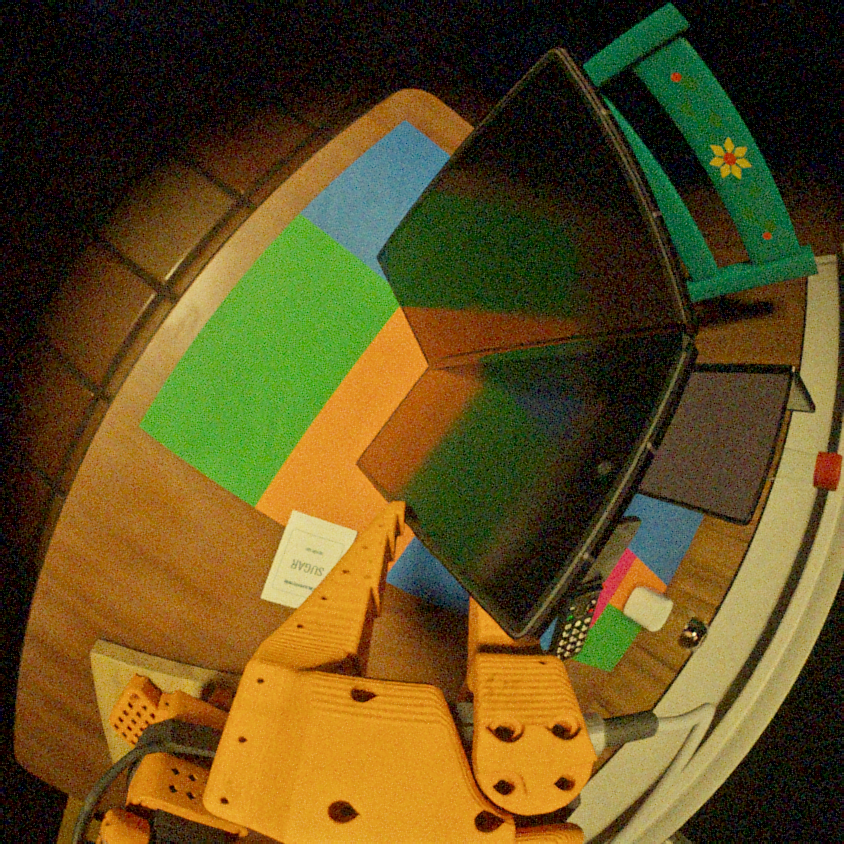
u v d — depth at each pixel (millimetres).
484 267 115
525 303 107
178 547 176
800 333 367
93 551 157
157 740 97
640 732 51
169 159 690
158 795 71
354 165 181
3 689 477
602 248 71
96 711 156
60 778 133
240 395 178
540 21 983
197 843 64
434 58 883
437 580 230
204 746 107
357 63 808
